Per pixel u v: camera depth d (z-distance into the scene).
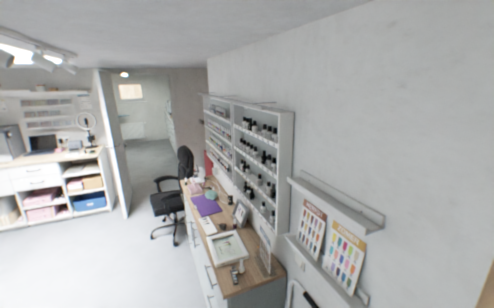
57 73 3.221
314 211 0.962
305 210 1.014
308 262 0.929
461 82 0.465
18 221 3.093
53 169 3.006
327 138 0.841
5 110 3.115
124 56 1.878
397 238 0.639
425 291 0.587
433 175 0.535
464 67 0.458
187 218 2.438
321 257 0.948
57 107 3.324
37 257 2.589
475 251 0.481
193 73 3.910
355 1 0.616
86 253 2.636
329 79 0.794
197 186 2.226
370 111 0.664
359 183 0.734
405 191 0.601
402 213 0.616
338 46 0.740
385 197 0.656
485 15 0.421
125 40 1.143
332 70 0.776
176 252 2.627
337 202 0.804
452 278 0.527
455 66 0.471
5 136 2.846
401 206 0.616
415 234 0.591
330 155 0.839
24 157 3.060
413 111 0.557
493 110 0.428
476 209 0.470
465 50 0.453
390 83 0.600
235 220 1.603
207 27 0.891
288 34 0.976
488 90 0.430
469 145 0.467
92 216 3.359
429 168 0.541
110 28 0.879
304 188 0.887
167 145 6.965
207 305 1.856
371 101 0.657
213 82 2.123
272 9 0.674
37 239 2.886
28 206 3.055
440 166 0.519
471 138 0.462
